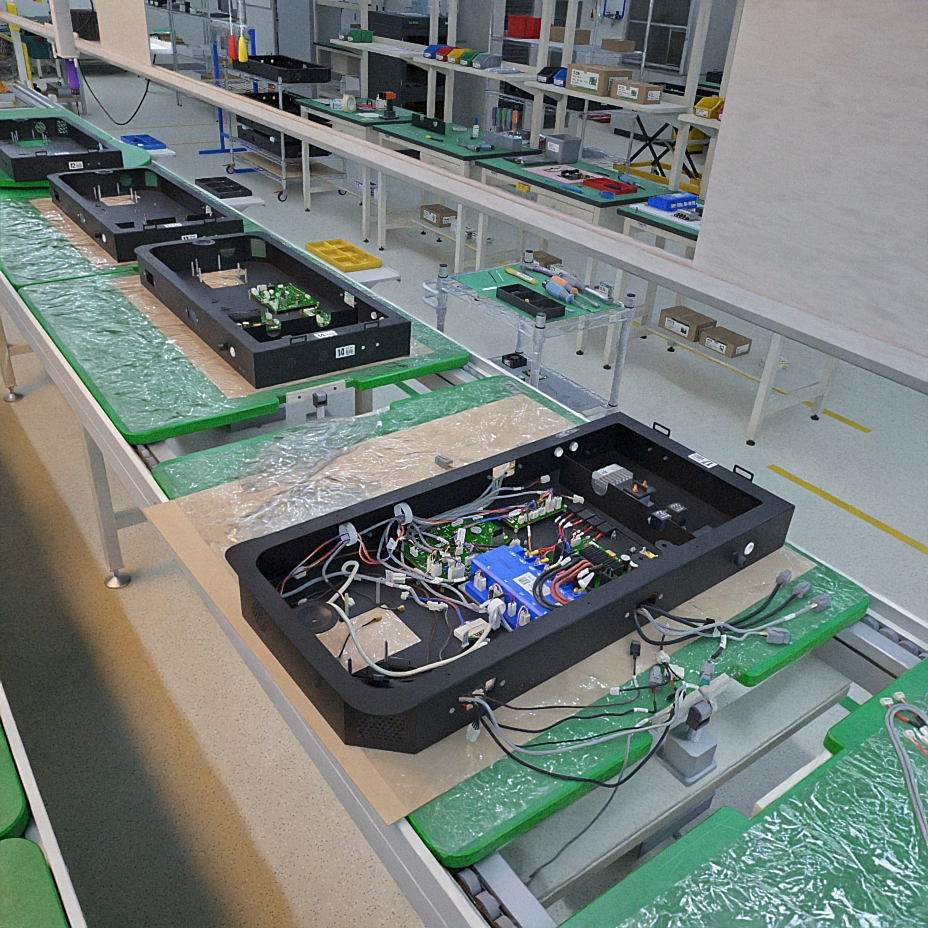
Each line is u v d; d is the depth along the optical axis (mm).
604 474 1776
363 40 5952
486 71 4864
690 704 1293
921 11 583
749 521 1533
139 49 1873
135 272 2779
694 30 9200
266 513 1639
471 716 1208
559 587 1406
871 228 653
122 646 2427
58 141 4256
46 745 2115
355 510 1489
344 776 1200
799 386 3799
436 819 1083
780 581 1535
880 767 1197
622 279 4055
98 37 2514
